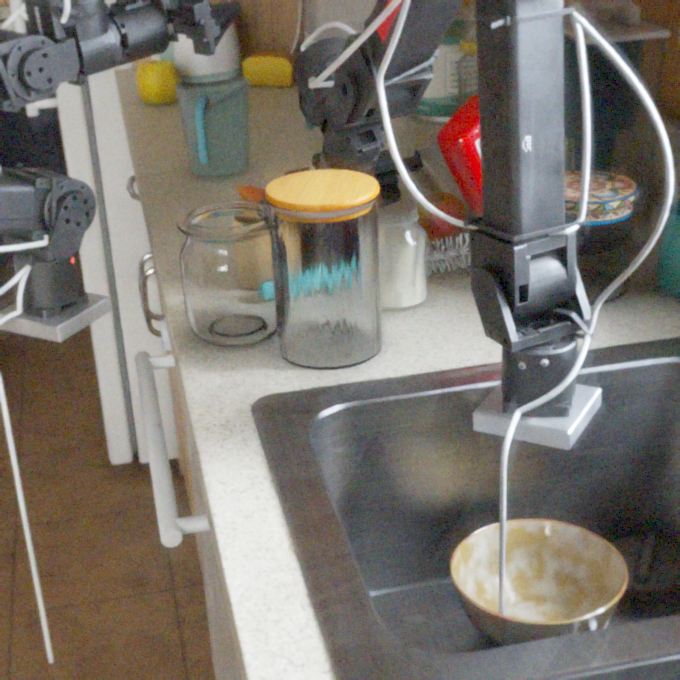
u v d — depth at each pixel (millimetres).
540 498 1132
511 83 897
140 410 2651
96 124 2378
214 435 1022
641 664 742
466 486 1111
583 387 1031
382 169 1264
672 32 1448
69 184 1187
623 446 1131
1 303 3671
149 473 2737
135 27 1196
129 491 2672
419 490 1102
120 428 2659
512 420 961
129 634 2226
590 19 1242
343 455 1071
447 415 1081
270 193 1085
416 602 1111
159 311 2566
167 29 1222
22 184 1159
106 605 2307
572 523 1150
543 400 964
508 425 988
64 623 2264
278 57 2105
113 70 2342
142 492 2665
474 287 979
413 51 1040
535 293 957
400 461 1087
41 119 3799
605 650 751
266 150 1779
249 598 819
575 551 1094
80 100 2354
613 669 739
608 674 739
